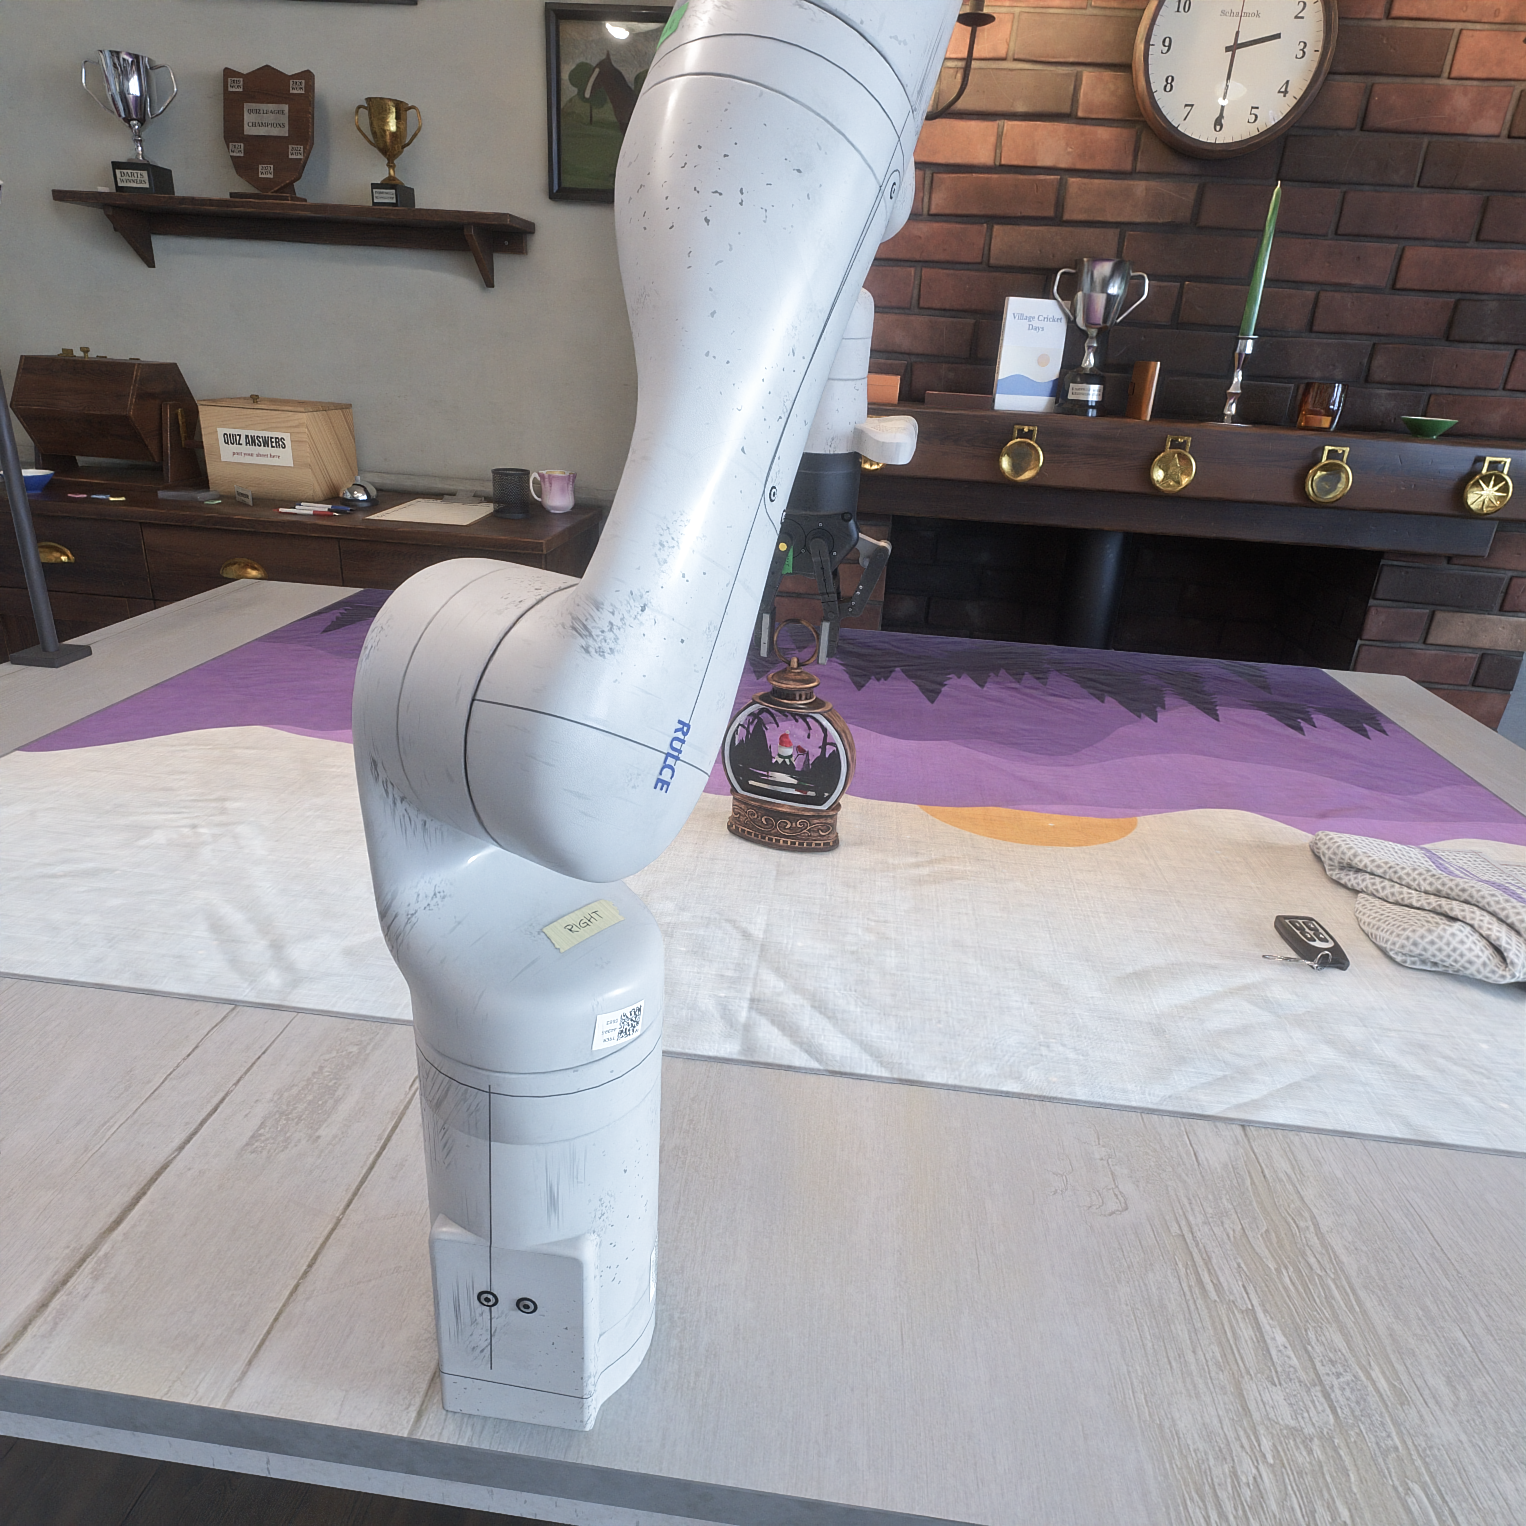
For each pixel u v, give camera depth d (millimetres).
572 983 340
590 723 284
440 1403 409
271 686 1185
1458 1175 561
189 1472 1208
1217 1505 390
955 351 1816
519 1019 332
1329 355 1752
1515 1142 587
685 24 314
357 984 663
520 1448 395
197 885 766
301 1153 528
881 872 847
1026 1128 576
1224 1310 471
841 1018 659
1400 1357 454
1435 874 798
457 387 2371
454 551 2054
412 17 2104
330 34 2132
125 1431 431
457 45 2114
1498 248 1672
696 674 309
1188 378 1789
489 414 2386
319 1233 482
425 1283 460
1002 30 1632
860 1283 474
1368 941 788
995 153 1697
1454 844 965
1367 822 1002
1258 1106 603
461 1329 388
